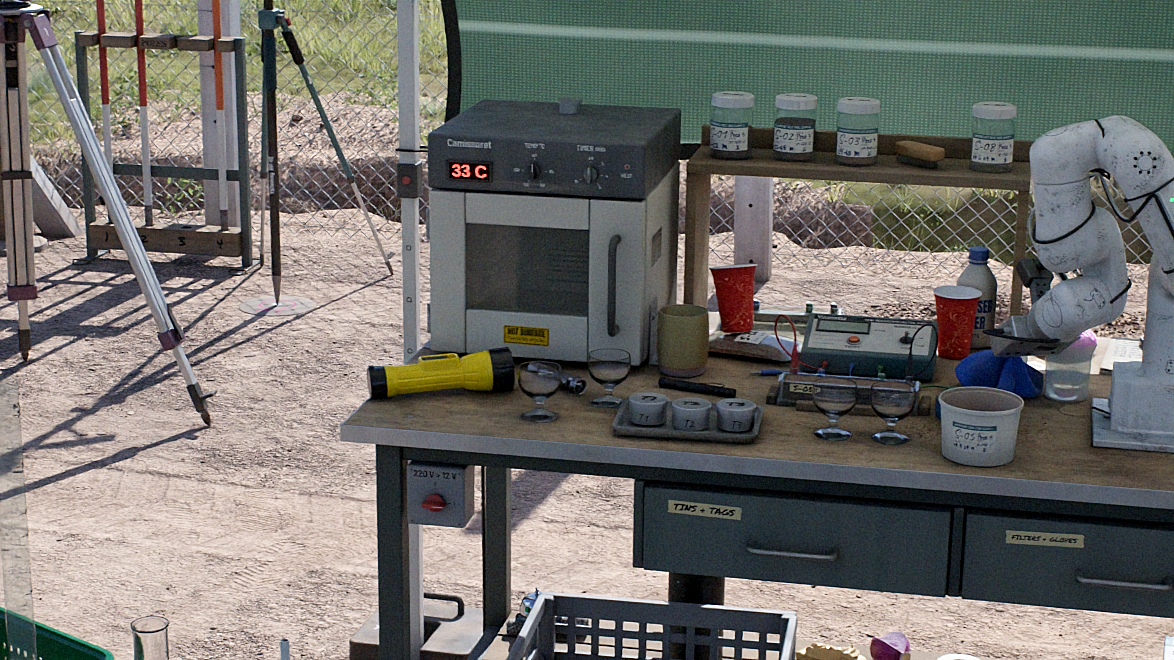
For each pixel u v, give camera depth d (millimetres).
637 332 3260
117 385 5859
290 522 4845
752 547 2945
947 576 2992
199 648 4168
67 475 5137
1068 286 2955
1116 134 2840
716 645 3517
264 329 6433
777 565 2975
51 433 5448
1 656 3605
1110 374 3315
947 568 2941
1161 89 3465
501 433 2999
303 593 4443
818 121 3606
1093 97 3489
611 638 3733
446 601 4410
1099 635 4277
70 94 5367
